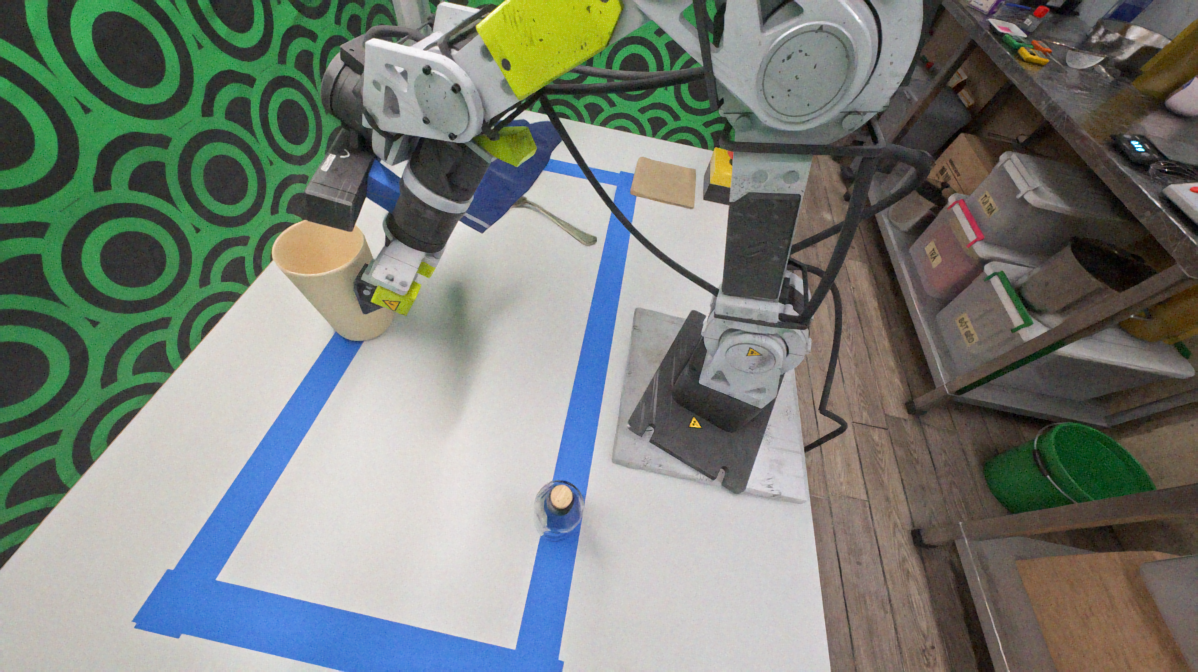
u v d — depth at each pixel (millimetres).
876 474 1329
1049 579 975
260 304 452
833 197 2178
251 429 378
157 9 323
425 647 306
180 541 325
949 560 1206
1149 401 1297
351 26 531
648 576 350
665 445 393
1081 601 910
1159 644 786
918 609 1123
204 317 418
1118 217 1209
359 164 312
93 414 340
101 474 344
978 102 2185
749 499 397
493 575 337
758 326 288
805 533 385
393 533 345
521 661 308
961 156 1757
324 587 319
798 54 160
